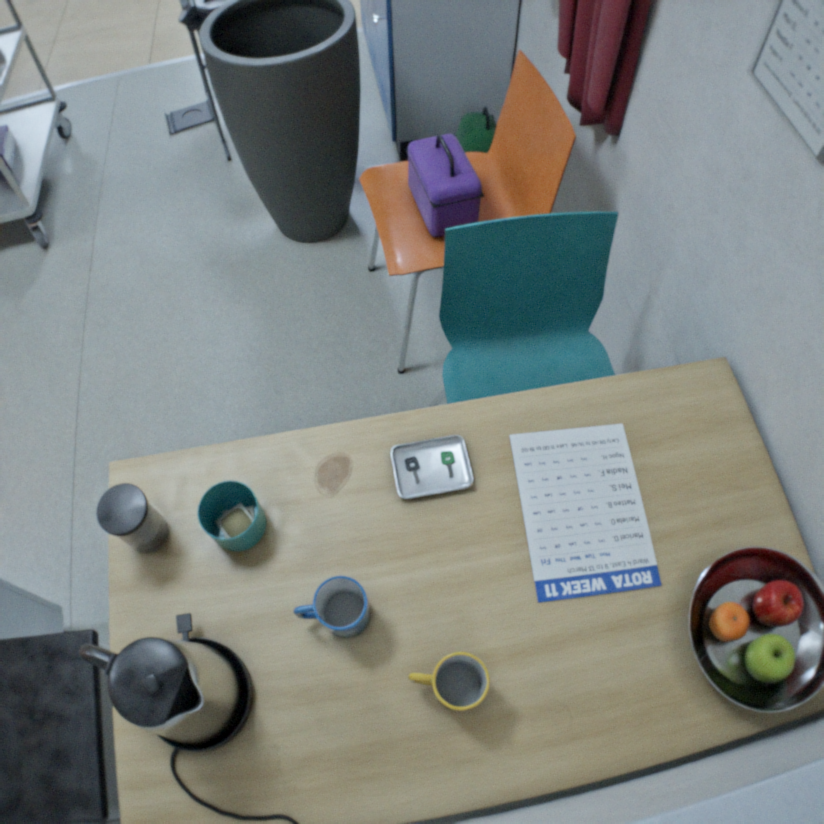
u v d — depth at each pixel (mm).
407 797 888
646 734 918
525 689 957
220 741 907
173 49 2994
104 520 962
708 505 1086
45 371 2116
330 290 2240
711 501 1089
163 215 2436
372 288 2241
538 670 970
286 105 1709
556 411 1176
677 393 1189
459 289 1447
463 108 2354
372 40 2506
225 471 1133
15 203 2235
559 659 977
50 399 2064
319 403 2037
